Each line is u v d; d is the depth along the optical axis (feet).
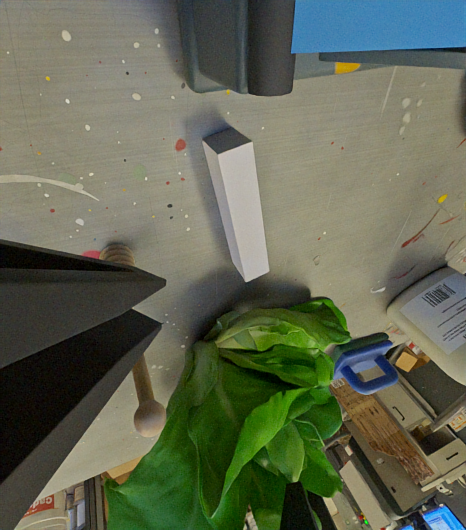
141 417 0.347
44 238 0.520
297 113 0.559
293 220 0.734
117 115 0.447
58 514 5.439
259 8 0.242
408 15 0.238
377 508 9.006
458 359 1.043
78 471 1.127
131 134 0.471
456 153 0.819
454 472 8.180
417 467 8.597
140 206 0.553
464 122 0.754
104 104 0.432
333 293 1.038
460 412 7.248
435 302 1.159
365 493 9.419
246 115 0.524
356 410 9.404
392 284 1.177
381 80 0.585
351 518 11.949
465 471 8.252
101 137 0.457
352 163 0.692
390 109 0.638
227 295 0.817
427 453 9.630
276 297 0.916
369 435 8.850
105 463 1.175
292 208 0.707
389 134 0.681
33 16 0.350
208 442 0.623
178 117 0.482
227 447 0.628
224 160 0.471
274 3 0.236
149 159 0.506
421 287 1.215
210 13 0.316
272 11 0.240
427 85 0.637
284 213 0.707
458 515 9.721
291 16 0.245
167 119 0.478
